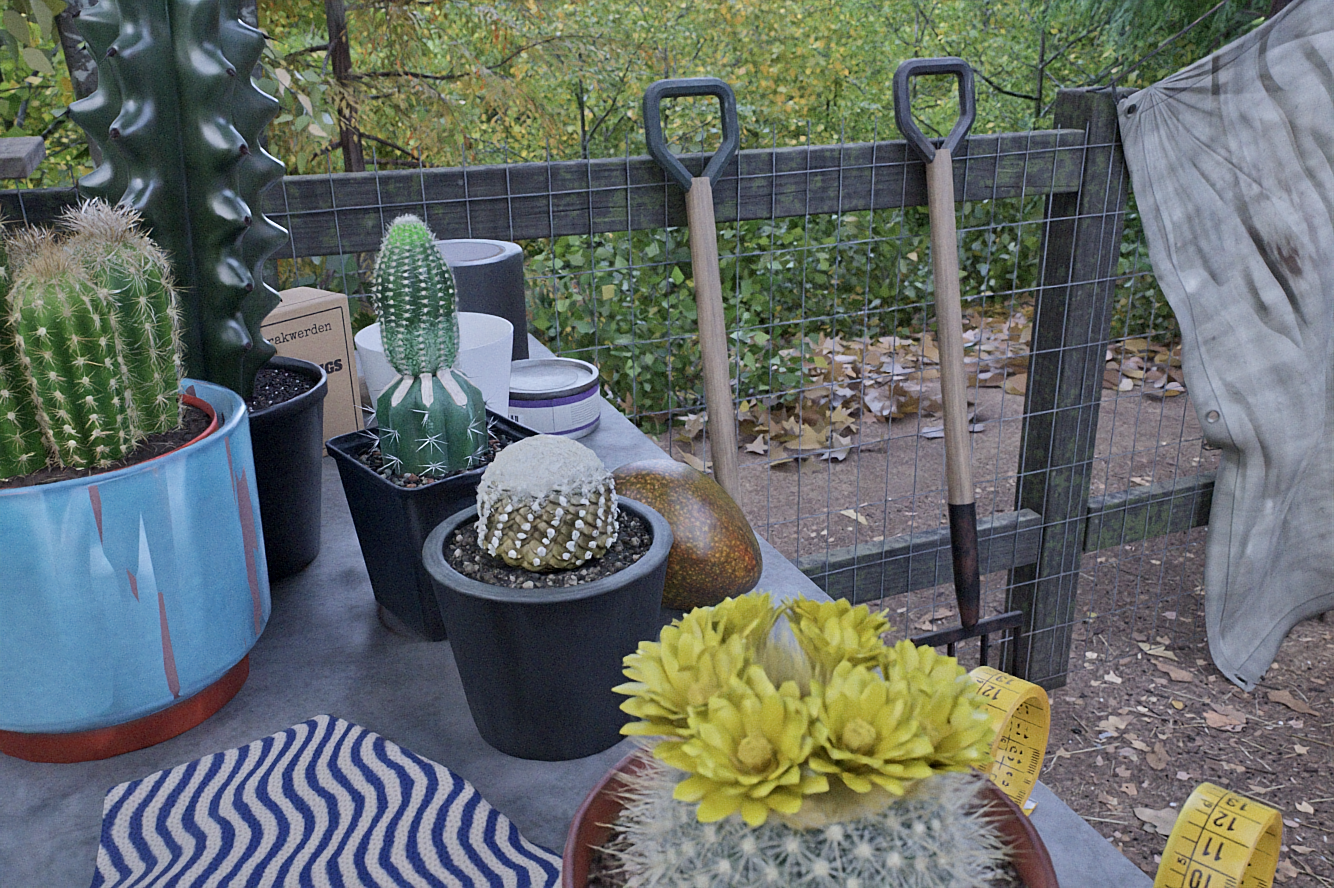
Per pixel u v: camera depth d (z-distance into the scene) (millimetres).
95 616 443
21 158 992
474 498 541
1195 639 2161
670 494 552
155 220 547
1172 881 334
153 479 441
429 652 552
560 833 429
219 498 471
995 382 3674
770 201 1488
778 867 248
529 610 428
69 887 411
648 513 493
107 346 435
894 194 1556
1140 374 3622
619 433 830
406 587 557
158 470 442
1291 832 1667
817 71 10848
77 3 2472
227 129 546
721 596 568
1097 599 2309
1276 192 1788
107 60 520
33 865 422
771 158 1468
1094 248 1719
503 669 447
